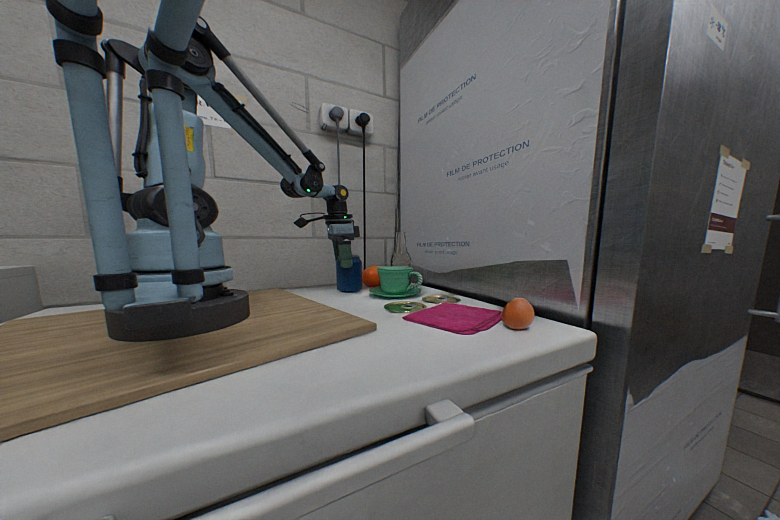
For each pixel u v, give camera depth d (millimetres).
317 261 856
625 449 410
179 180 216
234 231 740
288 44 743
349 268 640
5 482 141
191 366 246
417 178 815
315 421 195
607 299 390
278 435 183
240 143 720
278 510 149
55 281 594
